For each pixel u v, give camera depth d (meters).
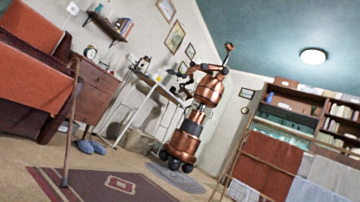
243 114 3.934
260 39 2.994
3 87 0.881
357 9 1.898
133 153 2.153
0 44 0.832
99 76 1.574
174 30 2.738
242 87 4.158
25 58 0.915
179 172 2.384
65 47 1.438
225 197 2.306
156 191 1.298
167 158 2.539
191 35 3.126
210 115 3.572
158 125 3.133
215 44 3.755
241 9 2.607
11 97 0.917
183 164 2.416
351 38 2.228
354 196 1.329
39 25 1.347
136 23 2.185
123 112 2.430
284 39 2.750
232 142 3.809
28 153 0.938
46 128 1.123
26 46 0.979
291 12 2.283
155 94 2.835
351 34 2.181
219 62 4.314
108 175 1.155
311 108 3.422
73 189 0.814
